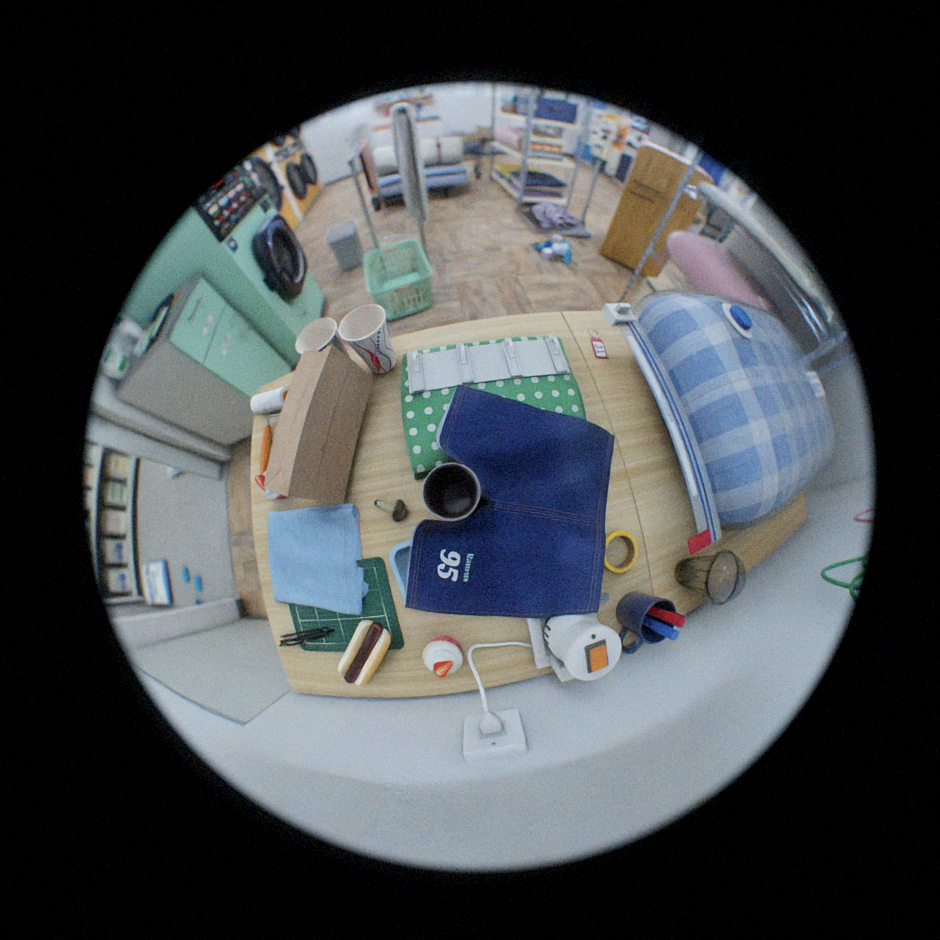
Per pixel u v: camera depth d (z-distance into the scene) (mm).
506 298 1443
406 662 393
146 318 425
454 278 1489
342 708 343
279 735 222
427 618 411
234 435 1137
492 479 437
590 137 1805
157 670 239
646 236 1199
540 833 86
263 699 318
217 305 620
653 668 303
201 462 1051
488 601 398
